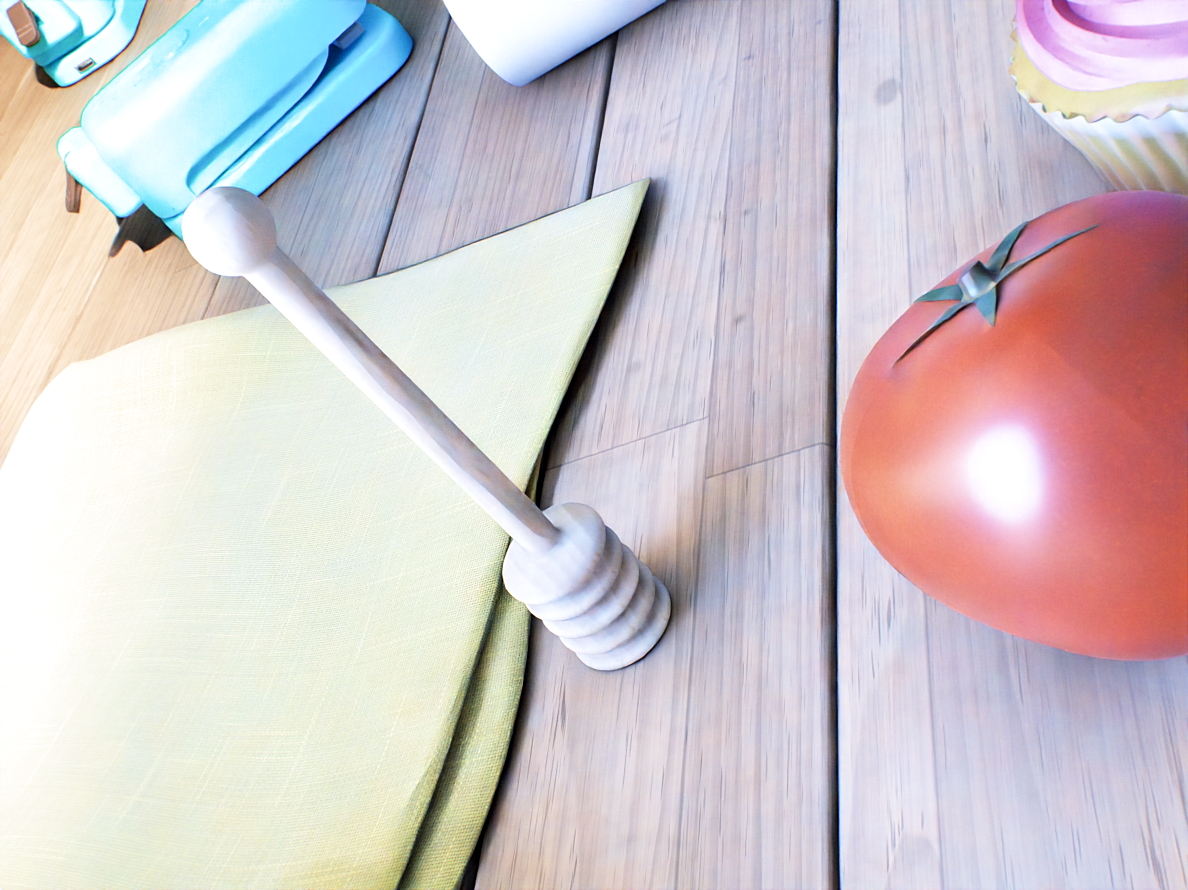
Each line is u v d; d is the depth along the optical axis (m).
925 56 0.330
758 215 0.327
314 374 0.381
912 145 0.313
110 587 0.369
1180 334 0.172
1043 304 0.180
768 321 0.302
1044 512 0.174
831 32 0.359
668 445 0.295
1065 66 0.248
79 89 0.658
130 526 0.383
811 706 0.236
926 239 0.292
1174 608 0.178
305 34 0.464
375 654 0.296
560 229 0.359
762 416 0.285
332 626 0.310
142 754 0.319
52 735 0.342
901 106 0.323
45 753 0.339
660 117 0.376
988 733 0.217
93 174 0.462
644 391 0.310
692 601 0.265
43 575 0.386
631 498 0.291
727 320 0.310
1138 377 0.171
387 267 0.406
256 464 0.369
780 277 0.309
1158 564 0.174
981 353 0.181
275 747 0.296
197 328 0.406
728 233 0.329
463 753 0.268
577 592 0.251
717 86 0.370
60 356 0.487
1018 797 0.208
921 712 0.225
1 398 0.491
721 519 0.274
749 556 0.264
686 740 0.246
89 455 0.413
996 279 0.197
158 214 0.477
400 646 0.292
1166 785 0.198
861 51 0.345
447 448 0.234
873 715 0.229
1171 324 0.173
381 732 0.280
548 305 0.340
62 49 0.652
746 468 0.279
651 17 0.412
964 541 0.183
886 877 0.211
